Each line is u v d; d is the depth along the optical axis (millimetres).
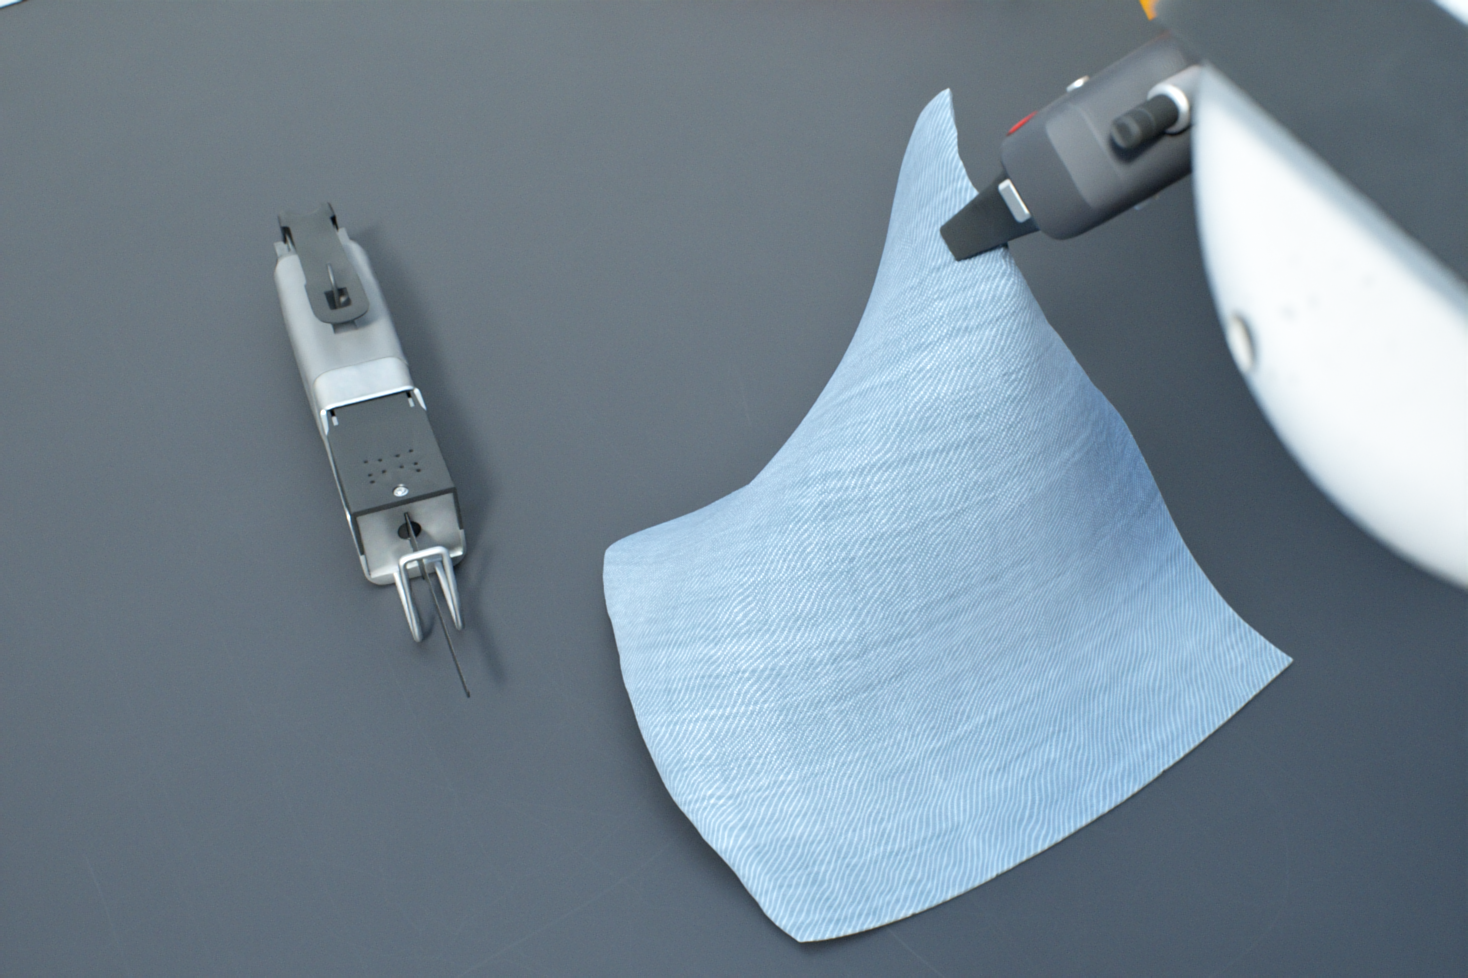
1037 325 519
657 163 867
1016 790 568
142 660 629
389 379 683
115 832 572
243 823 573
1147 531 613
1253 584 640
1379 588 637
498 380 743
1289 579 642
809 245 810
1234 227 199
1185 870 549
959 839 557
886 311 539
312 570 661
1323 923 532
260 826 572
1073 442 552
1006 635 568
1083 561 580
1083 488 566
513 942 537
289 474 702
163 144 897
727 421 718
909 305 528
